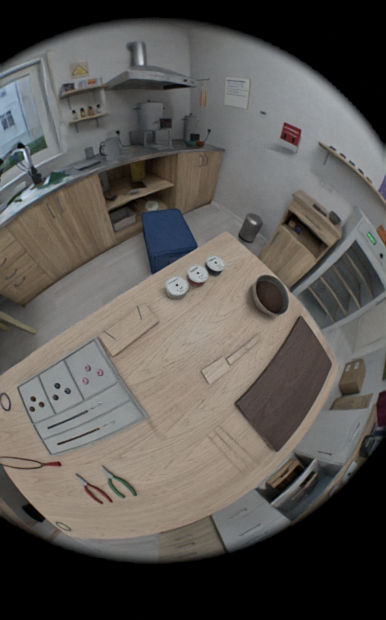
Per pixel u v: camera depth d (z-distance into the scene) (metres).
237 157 1.234
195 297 0.412
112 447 0.235
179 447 0.234
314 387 0.231
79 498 0.121
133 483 0.177
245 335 0.353
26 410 0.249
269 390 0.262
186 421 0.267
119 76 0.387
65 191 0.876
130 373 0.327
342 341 0.930
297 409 0.216
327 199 0.658
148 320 0.371
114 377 0.316
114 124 0.995
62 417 0.260
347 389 0.541
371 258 0.302
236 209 1.768
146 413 0.281
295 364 0.280
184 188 1.523
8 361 1.070
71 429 0.241
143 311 0.382
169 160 1.242
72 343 0.362
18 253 0.943
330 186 0.548
